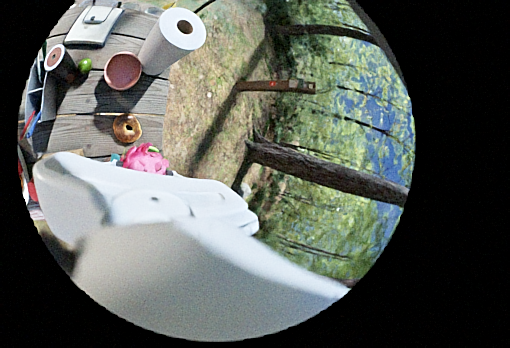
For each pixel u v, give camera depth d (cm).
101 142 26.1
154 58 22.4
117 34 18.3
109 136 28.0
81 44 9.5
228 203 9.4
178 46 17.6
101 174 6.0
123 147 32.4
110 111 26.6
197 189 10.8
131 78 27.9
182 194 9.3
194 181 12.8
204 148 166.0
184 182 11.5
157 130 41.1
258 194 440.9
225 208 8.5
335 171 141.4
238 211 8.8
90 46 12.8
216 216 7.4
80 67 11.9
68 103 14.1
